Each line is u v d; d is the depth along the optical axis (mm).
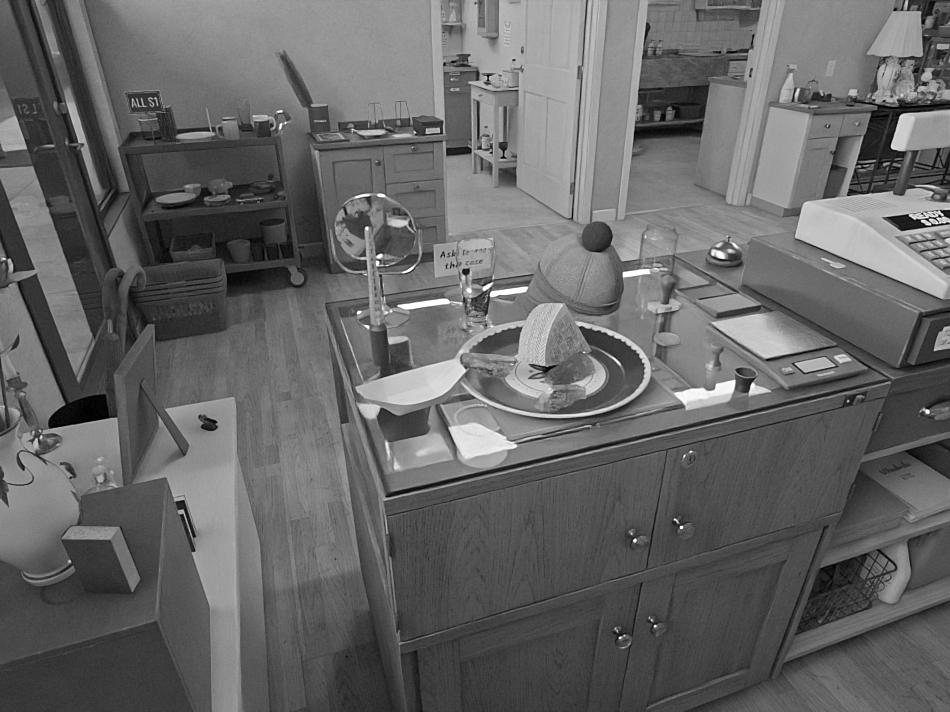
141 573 799
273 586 1837
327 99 3809
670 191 5598
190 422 1610
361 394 963
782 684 1556
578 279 1249
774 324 1175
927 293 1089
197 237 3773
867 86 5038
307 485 2222
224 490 1383
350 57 3741
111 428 1590
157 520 882
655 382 1052
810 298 1231
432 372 1051
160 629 748
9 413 727
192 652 896
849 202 1290
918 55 4587
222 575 1176
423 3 3730
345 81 3794
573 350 1076
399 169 3747
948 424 1240
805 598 1335
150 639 748
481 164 6320
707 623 1270
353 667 1610
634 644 1203
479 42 6510
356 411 1003
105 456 1491
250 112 3708
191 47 3462
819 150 4657
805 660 1612
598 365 1096
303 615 1748
